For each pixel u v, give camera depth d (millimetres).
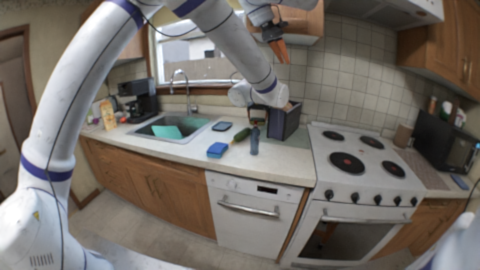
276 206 686
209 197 809
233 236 928
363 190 490
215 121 1087
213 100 1199
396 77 686
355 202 487
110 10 193
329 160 634
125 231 1154
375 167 573
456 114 355
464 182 303
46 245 98
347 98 887
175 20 982
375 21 553
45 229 109
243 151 727
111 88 1493
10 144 934
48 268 81
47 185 176
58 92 176
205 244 1159
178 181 851
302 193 617
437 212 412
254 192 689
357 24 645
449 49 248
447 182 374
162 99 1339
